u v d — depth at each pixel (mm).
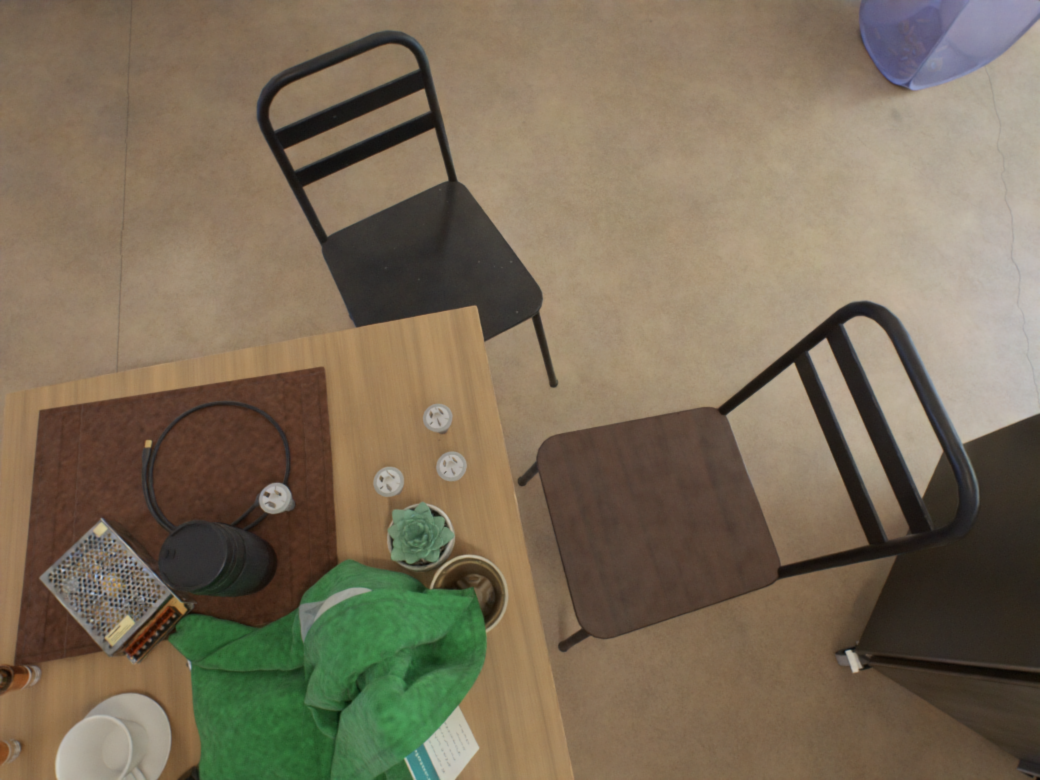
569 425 1691
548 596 1548
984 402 1719
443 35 2140
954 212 1919
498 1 2192
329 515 872
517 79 2079
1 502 879
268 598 836
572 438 1214
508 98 2053
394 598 721
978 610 1084
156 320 1786
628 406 1710
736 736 1450
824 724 1459
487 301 1309
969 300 1821
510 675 811
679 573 1133
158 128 2006
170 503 876
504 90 2063
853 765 1432
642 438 1215
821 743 1446
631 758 1434
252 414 919
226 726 740
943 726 1459
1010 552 1092
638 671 1494
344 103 1136
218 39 2129
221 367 947
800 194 1937
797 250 1872
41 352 1752
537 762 779
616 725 1456
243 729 732
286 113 2028
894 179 1958
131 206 1910
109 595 810
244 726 732
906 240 1886
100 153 1973
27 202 1912
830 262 1860
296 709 753
